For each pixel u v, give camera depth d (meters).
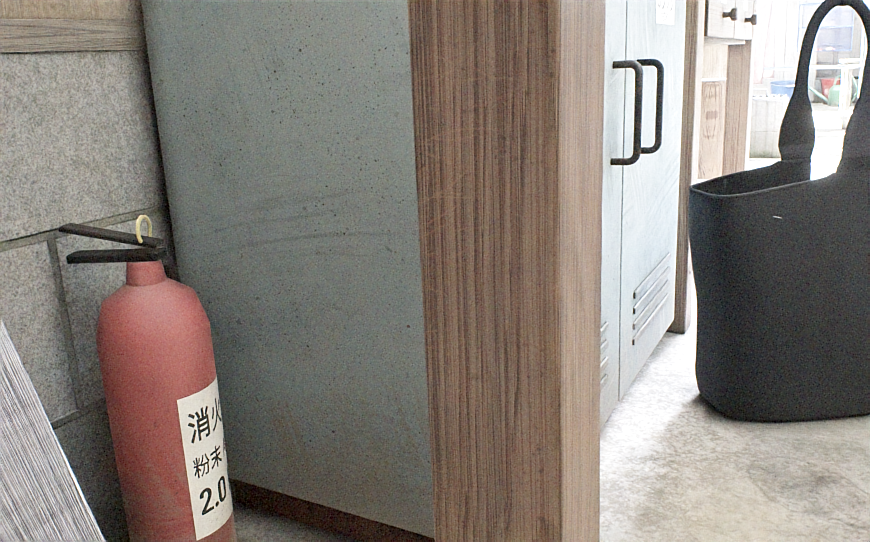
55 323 0.786
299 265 0.814
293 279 0.824
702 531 0.885
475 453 0.344
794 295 1.069
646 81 1.087
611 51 0.918
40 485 0.335
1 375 0.315
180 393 0.745
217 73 0.805
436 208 0.322
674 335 1.509
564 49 0.286
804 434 1.095
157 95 0.857
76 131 0.790
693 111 1.402
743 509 0.923
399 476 0.817
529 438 0.327
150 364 0.726
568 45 0.289
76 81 0.785
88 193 0.809
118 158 0.839
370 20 0.698
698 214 1.119
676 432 1.121
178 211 0.887
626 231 1.059
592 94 0.322
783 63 7.690
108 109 0.822
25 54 0.732
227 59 0.794
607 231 0.972
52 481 0.341
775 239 1.056
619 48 0.948
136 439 0.746
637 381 1.303
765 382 1.104
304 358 0.844
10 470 0.322
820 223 1.056
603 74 0.333
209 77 0.812
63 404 0.802
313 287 0.812
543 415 0.321
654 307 1.268
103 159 0.822
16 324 0.748
